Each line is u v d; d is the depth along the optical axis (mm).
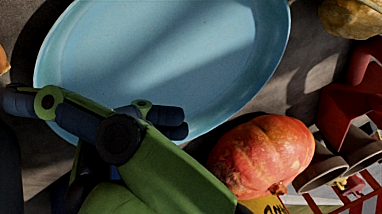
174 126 181
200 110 356
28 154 311
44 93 126
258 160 376
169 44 250
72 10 182
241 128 407
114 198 97
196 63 283
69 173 368
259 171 381
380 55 332
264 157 375
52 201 381
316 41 343
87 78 247
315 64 385
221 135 454
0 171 221
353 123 662
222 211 91
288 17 245
